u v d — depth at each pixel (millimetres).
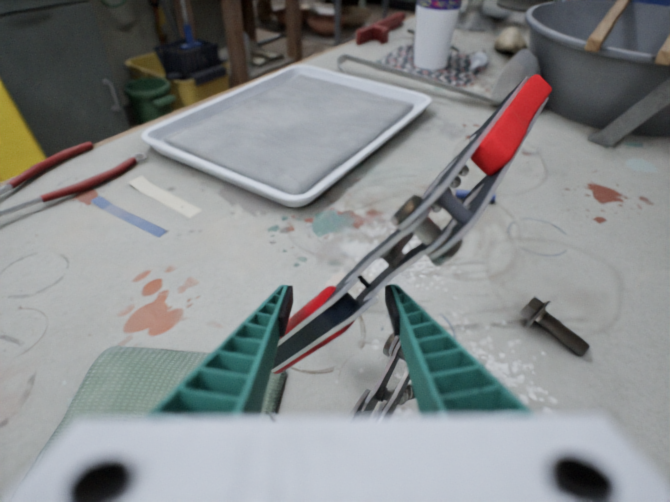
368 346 331
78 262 394
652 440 280
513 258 411
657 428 286
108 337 332
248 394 101
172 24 2091
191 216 450
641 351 333
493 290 379
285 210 462
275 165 506
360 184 504
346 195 486
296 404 293
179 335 335
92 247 410
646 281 391
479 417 54
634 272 400
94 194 475
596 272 399
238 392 110
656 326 352
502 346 334
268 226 440
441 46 773
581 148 584
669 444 278
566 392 305
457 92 697
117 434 52
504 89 643
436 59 788
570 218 462
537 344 336
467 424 53
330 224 445
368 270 394
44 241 415
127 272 386
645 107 541
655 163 557
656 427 287
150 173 512
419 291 376
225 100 635
